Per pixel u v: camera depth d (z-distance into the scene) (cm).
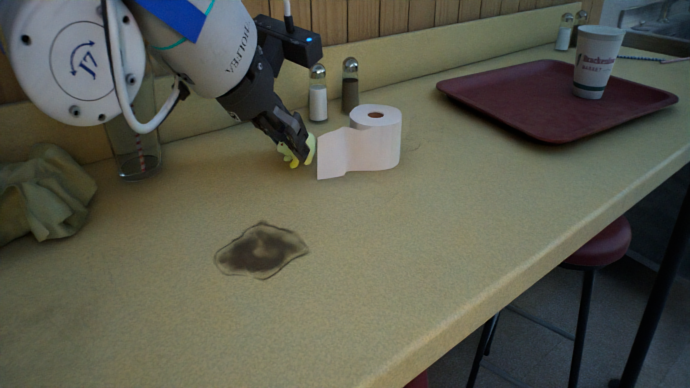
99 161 63.5
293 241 46.8
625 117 70.8
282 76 77.6
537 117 76.5
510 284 42.3
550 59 103.3
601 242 94.3
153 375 32.7
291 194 55.2
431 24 99.2
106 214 51.5
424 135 71.0
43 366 33.4
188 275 42.2
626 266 196.5
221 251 45.4
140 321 37.2
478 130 72.7
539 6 123.4
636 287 184.9
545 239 46.8
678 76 99.1
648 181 59.8
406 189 56.1
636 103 82.4
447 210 51.8
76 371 33.0
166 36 37.8
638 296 180.3
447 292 40.0
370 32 89.1
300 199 54.2
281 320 37.2
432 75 100.9
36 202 45.4
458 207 52.4
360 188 56.4
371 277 41.8
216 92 44.0
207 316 37.7
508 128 72.7
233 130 73.3
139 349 34.7
